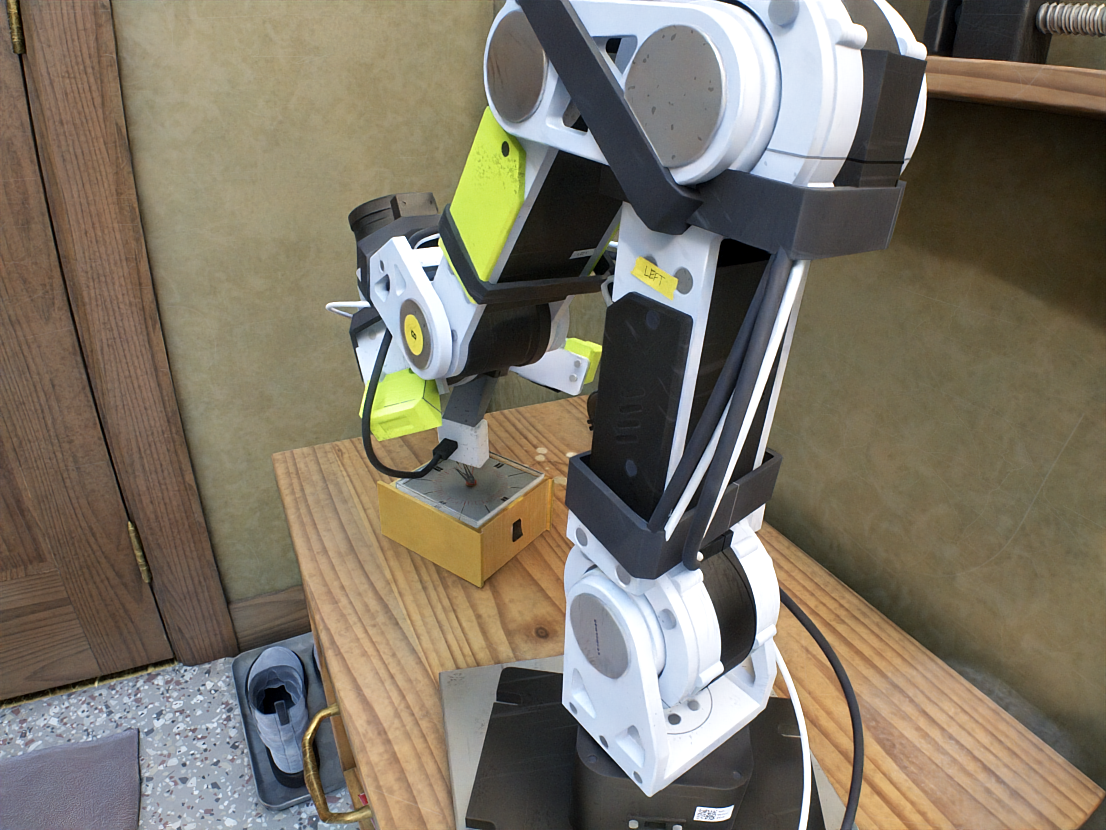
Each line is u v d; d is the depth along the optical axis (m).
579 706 0.293
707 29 0.157
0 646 0.955
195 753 0.974
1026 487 0.389
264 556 1.126
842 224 0.164
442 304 0.326
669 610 0.242
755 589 0.261
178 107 0.790
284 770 0.922
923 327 0.436
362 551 0.513
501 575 0.499
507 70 0.222
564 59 0.195
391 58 0.888
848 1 0.156
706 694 0.306
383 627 0.443
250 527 1.090
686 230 0.193
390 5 0.857
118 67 0.732
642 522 0.221
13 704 1.001
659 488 0.227
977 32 0.308
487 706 0.380
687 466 0.198
